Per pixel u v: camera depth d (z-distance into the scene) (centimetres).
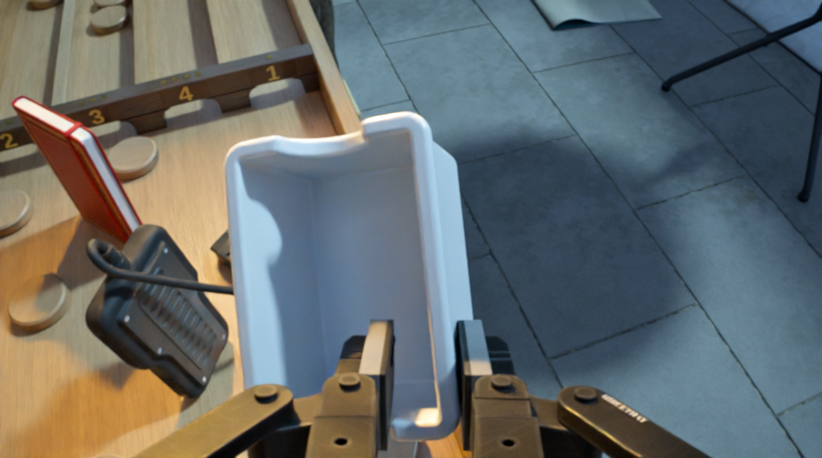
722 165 164.1
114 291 34.6
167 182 57.8
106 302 34.1
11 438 41.6
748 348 128.5
